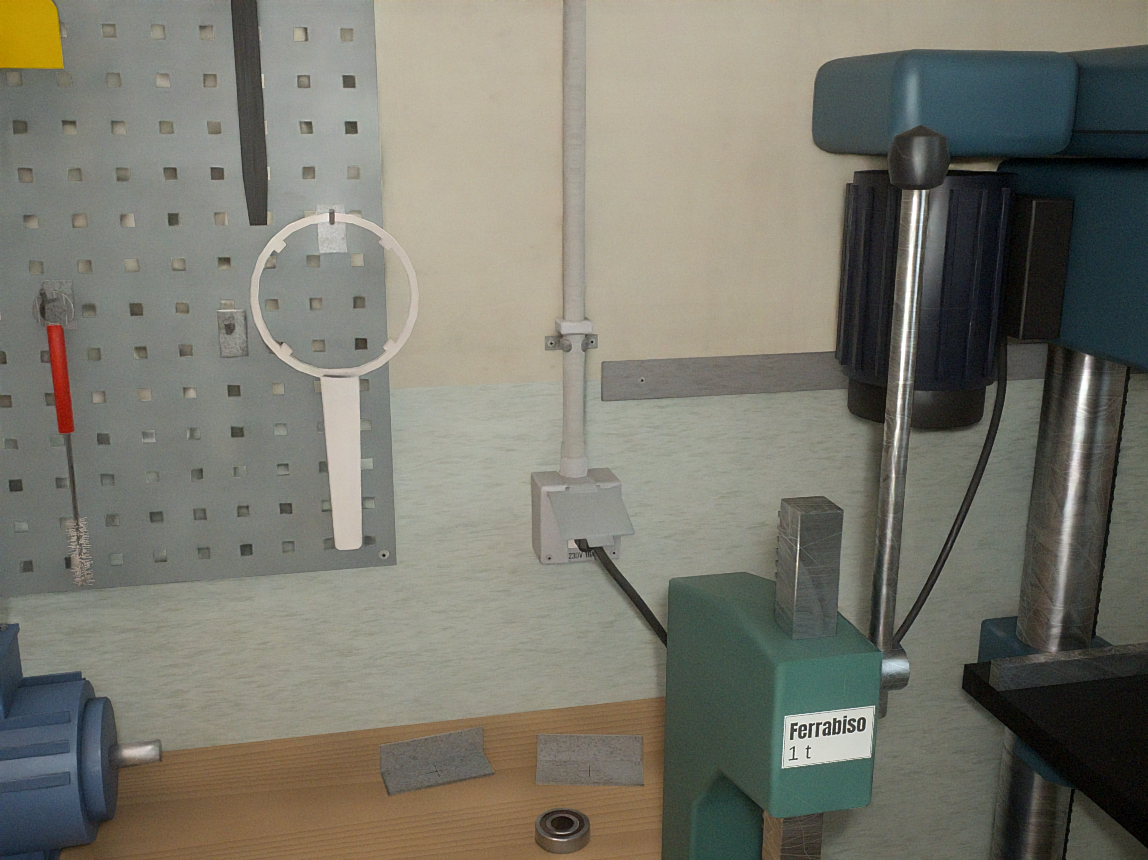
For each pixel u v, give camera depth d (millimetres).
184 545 1042
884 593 643
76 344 977
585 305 1085
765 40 1058
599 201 1063
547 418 1106
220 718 1111
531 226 1055
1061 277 974
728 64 1056
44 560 1018
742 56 1057
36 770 872
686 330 1114
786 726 579
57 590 1027
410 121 1008
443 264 1046
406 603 1123
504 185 1040
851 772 597
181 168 960
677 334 1113
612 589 1168
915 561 1239
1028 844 1170
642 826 987
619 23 1025
